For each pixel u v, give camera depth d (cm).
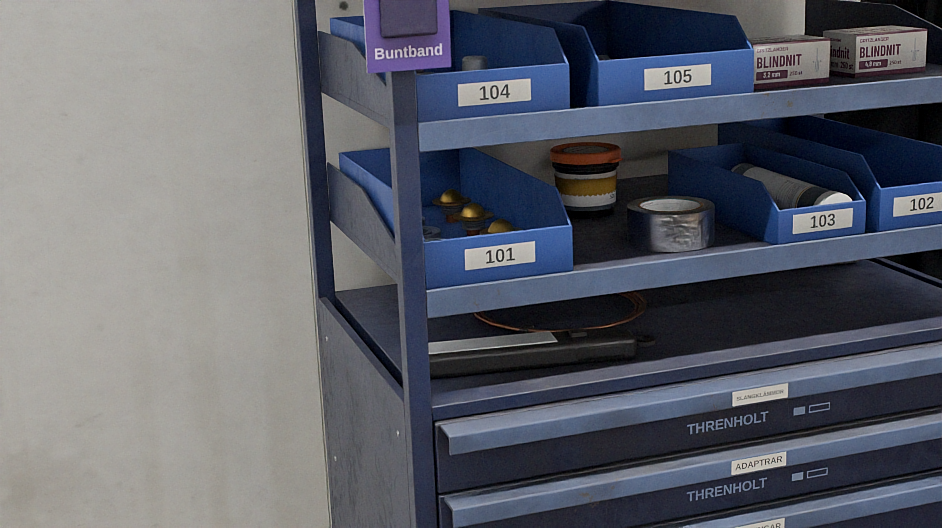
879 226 165.9
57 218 187.1
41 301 189.2
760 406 162.3
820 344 164.3
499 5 200.4
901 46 171.5
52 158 185.0
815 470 167.2
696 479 157.7
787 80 164.9
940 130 220.1
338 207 184.6
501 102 145.9
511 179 169.7
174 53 186.8
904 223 167.0
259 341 200.9
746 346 164.7
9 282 187.1
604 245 166.3
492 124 142.8
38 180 185.1
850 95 156.3
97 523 199.7
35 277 188.1
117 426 197.1
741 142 196.2
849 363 163.5
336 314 184.8
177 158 190.5
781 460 161.0
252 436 204.2
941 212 168.4
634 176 214.5
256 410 203.4
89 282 190.7
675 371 157.9
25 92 181.8
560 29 157.9
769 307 180.0
